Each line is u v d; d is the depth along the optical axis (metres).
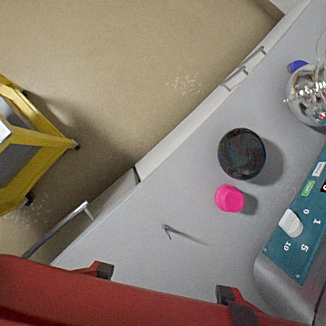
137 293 0.088
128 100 1.265
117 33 1.457
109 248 0.268
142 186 0.313
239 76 0.782
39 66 1.283
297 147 0.367
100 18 1.493
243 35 1.583
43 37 1.374
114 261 0.261
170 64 1.404
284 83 0.425
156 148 0.924
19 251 0.857
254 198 0.320
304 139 0.375
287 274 0.221
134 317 0.074
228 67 1.446
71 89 1.249
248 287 0.264
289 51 0.464
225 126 0.371
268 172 0.342
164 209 0.301
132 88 1.301
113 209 0.299
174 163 0.334
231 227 0.297
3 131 0.431
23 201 0.867
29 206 0.943
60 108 1.190
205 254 0.277
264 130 0.376
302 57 0.461
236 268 0.272
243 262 0.277
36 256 0.593
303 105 0.333
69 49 1.361
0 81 0.938
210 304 0.088
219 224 0.298
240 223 0.301
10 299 0.074
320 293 0.187
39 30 1.392
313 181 0.301
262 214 0.309
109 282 0.094
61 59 1.323
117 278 0.253
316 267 0.206
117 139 1.158
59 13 1.471
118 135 1.168
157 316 0.076
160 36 1.488
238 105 0.392
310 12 0.532
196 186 0.321
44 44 1.353
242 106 0.392
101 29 1.455
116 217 0.288
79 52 1.361
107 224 0.282
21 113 0.935
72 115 1.183
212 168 0.337
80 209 0.439
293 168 0.348
